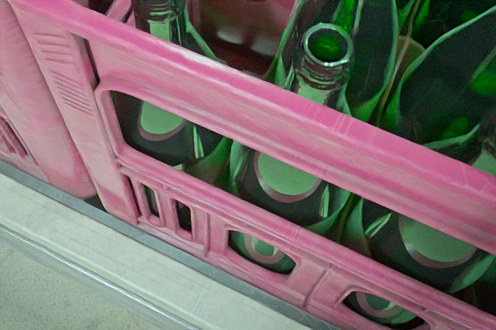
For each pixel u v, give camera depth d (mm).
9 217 557
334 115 259
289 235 399
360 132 255
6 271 1175
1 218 559
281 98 263
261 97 264
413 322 528
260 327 509
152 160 425
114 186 487
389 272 386
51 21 292
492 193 242
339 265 397
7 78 393
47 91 414
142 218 559
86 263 541
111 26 283
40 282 1164
